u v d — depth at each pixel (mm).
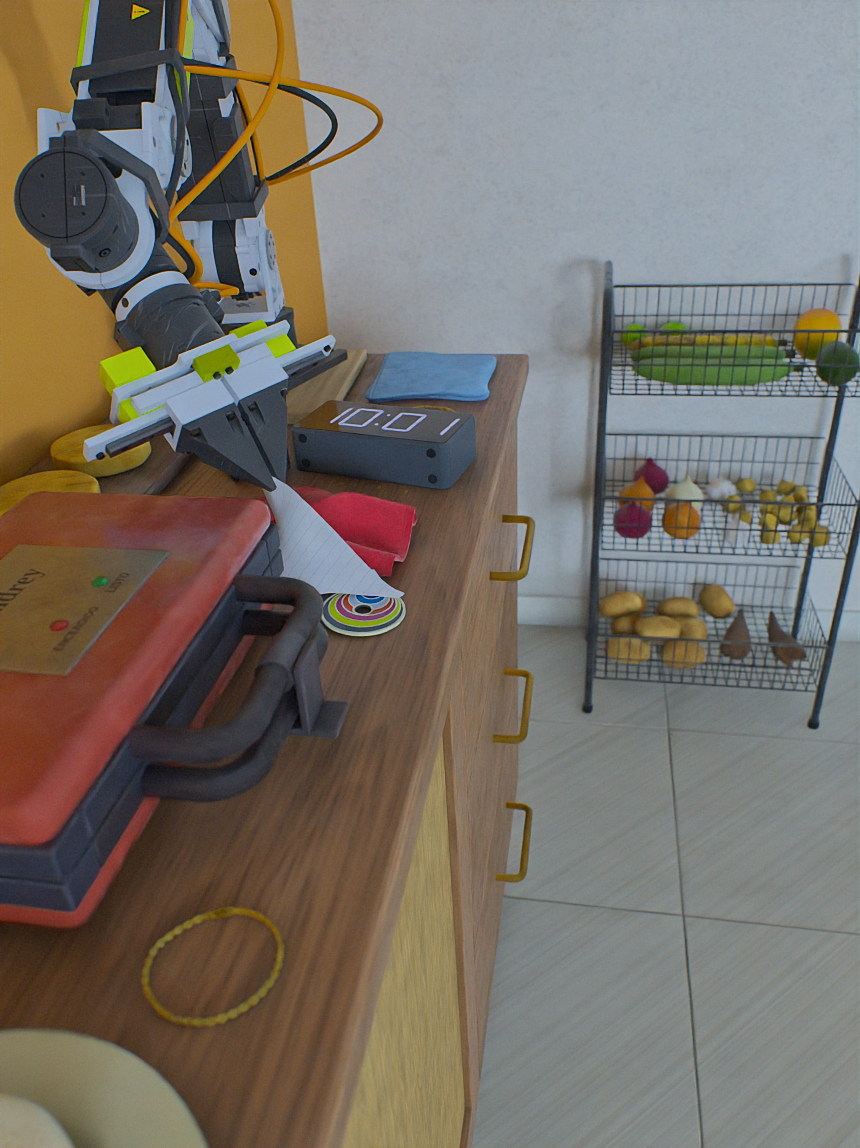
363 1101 480
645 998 1305
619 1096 1187
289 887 425
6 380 851
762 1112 1161
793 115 1525
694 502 1700
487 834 1012
